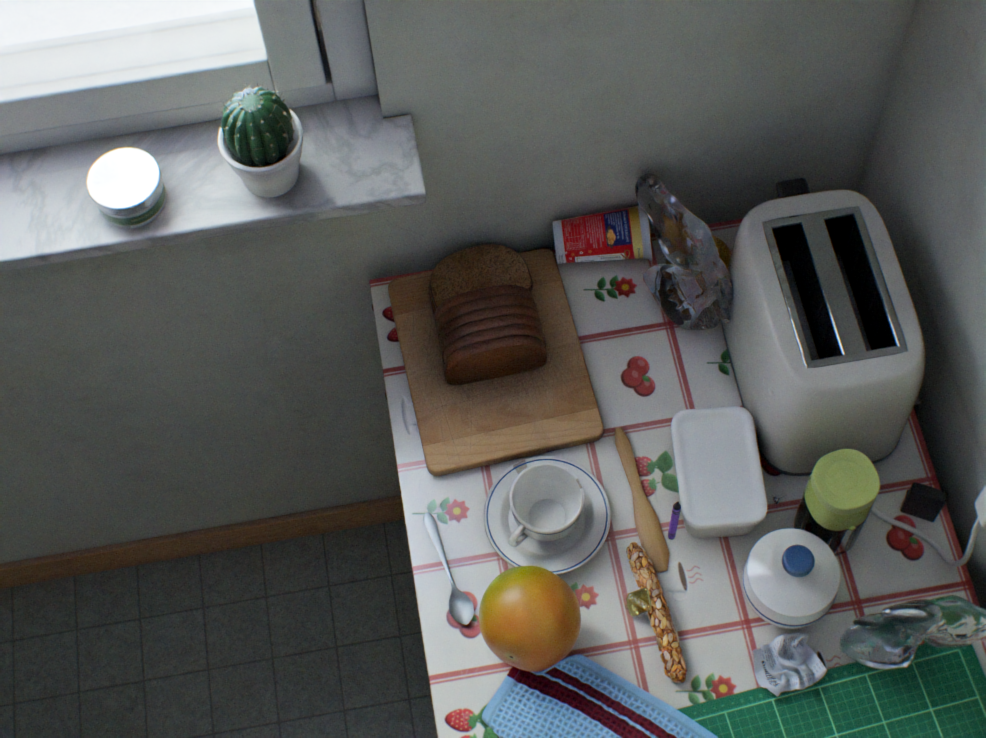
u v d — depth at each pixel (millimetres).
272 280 1771
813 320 1584
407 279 1753
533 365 1679
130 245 1488
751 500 1564
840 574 1583
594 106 1584
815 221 1569
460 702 1534
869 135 1717
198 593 2383
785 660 1522
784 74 1591
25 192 1512
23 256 1477
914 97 1568
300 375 1981
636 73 1548
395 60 1467
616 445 1656
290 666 2322
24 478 2104
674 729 1508
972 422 1554
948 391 1610
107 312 1771
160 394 1962
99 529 2293
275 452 2165
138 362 1883
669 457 1653
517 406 1671
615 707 1522
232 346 1887
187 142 1534
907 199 1640
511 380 1686
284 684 2309
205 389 1971
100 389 1925
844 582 1579
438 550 1604
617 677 1538
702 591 1580
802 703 1518
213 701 2301
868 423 1537
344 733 2270
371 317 1883
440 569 1602
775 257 1550
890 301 1521
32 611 2379
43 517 2223
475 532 1620
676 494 1632
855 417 1521
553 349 1703
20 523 2228
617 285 1757
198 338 1857
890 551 1593
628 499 1631
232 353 1902
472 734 1519
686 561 1596
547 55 1499
